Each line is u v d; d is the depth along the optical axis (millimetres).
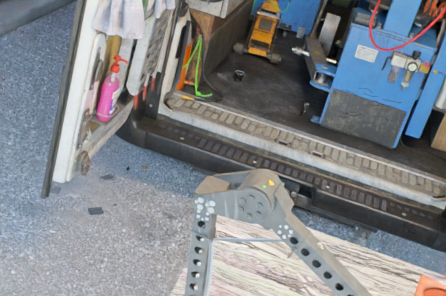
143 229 3405
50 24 5589
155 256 3237
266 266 1862
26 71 4703
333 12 5827
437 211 3273
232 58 4268
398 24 3312
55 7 5895
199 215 1145
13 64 4757
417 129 3534
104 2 2275
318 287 1833
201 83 3784
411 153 3612
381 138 3578
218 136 3435
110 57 2595
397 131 3537
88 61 2371
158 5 2460
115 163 3901
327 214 3398
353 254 2010
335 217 3393
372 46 3391
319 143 3472
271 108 3717
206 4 3531
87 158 2607
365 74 3460
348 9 6037
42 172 3646
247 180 1097
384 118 3528
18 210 3309
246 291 1750
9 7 5433
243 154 3384
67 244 3171
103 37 2387
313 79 3630
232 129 3410
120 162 3922
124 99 2853
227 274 1793
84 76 2393
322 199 3260
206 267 1197
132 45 2661
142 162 3980
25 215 3295
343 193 3265
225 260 1844
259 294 1751
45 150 3861
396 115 3503
